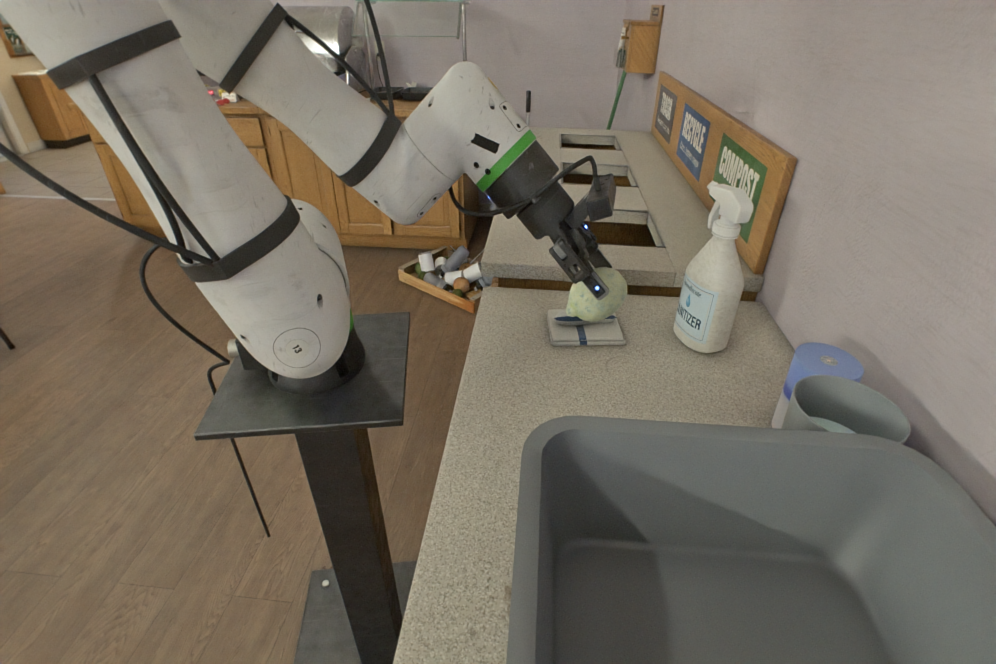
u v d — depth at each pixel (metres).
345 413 0.723
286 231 0.488
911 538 0.449
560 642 0.454
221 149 0.439
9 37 5.074
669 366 0.805
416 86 3.427
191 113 0.416
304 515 1.630
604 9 3.095
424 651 0.449
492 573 0.512
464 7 2.850
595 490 0.512
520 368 0.796
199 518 1.612
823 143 0.794
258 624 1.341
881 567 0.476
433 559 0.524
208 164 0.430
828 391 0.572
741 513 0.508
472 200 3.462
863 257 0.681
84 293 2.823
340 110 0.611
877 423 0.544
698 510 0.511
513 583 0.355
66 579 1.435
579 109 3.413
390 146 0.652
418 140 0.653
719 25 1.318
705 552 0.529
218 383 2.178
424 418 2.016
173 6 0.494
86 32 0.356
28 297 2.779
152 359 2.315
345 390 0.765
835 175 0.757
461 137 0.647
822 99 0.803
